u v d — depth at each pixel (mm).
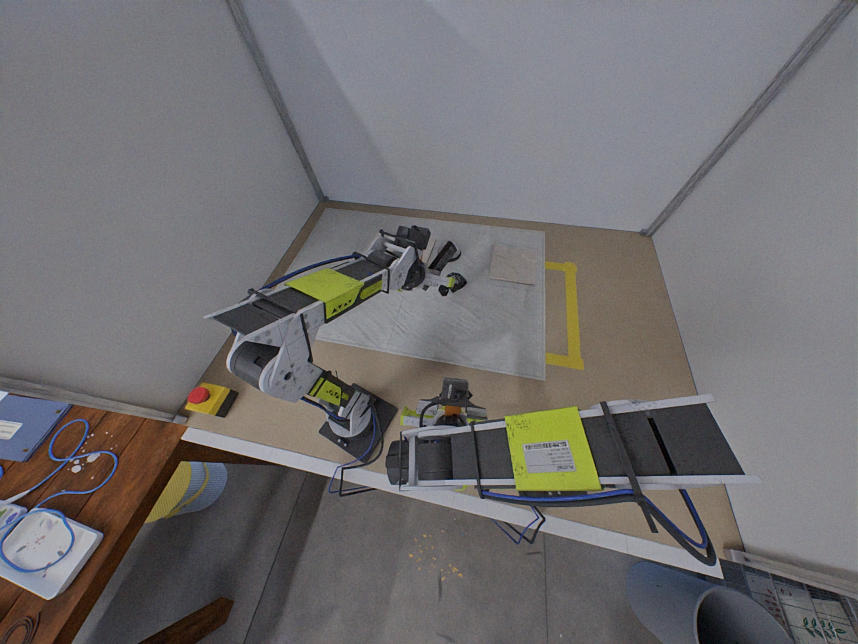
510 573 1186
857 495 388
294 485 1389
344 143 904
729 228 653
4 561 635
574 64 631
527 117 737
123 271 539
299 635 1113
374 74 725
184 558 1255
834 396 426
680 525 535
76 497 711
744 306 586
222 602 1147
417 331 782
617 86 648
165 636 913
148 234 569
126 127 511
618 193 861
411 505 1326
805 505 439
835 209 463
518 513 556
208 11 615
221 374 736
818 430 438
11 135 394
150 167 555
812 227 490
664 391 670
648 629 1062
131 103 512
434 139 834
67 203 455
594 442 236
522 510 558
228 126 698
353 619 1131
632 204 882
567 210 946
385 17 629
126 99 505
